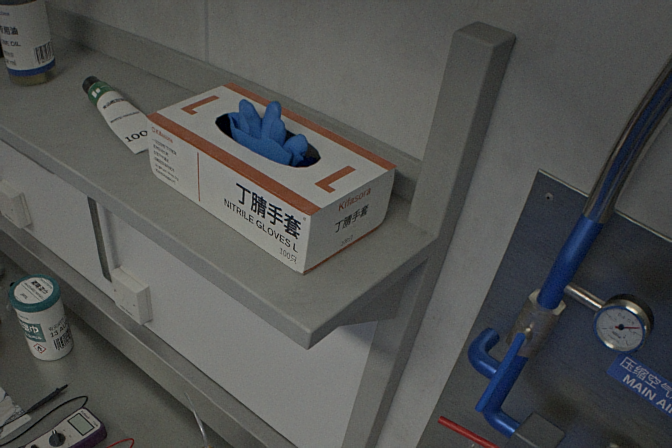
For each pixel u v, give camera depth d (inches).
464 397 30.21
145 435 51.09
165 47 30.56
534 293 22.08
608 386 23.78
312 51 24.79
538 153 20.55
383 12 21.36
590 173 19.56
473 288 26.31
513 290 24.61
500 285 24.94
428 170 22.63
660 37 16.52
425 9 20.18
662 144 17.53
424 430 33.91
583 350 23.75
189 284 41.98
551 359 25.17
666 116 16.05
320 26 23.69
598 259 21.02
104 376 54.79
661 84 15.64
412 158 24.32
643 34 16.67
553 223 21.55
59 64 33.43
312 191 21.27
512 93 19.86
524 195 21.99
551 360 25.20
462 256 25.76
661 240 18.87
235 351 42.73
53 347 54.53
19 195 53.42
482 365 25.50
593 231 19.18
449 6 19.54
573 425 26.26
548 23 17.84
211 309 41.78
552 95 18.92
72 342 56.60
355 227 23.03
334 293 22.19
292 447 44.42
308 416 40.69
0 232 59.71
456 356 29.33
